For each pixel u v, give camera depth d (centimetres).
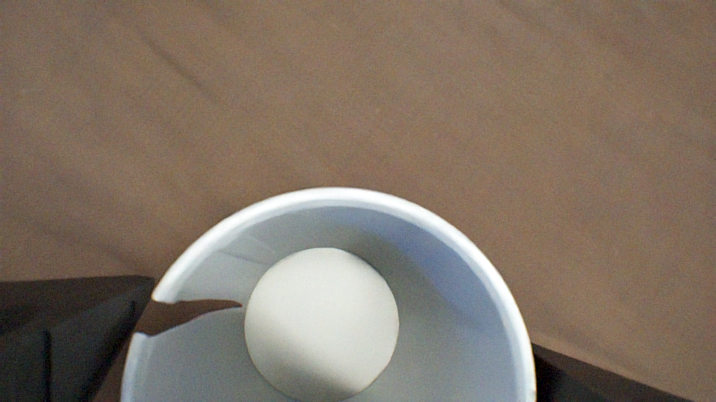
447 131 20.8
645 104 21.8
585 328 20.6
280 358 18.5
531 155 21.1
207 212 19.5
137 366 9.7
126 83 19.7
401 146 20.6
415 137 20.6
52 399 7.5
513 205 20.8
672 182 21.6
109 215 19.1
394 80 20.8
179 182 19.5
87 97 19.5
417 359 16.6
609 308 20.8
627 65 21.9
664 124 21.8
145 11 20.1
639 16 22.2
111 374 18.6
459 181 20.7
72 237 18.9
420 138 20.7
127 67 19.8
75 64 19.6
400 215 10.7
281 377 18.5
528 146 21.1
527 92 21.3
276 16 20.6
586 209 21.1
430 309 15.3
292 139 20.1
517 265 20.5
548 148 21.2
